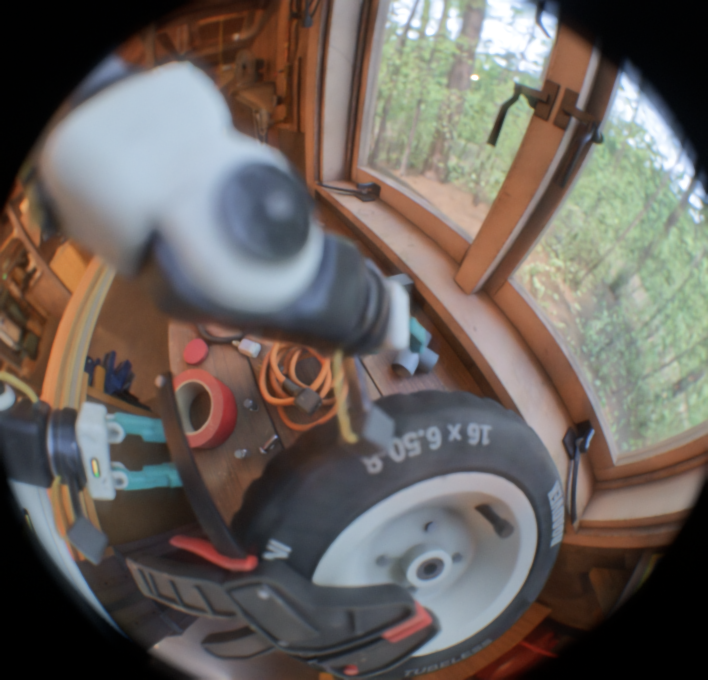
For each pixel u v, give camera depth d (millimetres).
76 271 841
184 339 326
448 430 156
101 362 385
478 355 294
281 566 81
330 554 104
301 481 130
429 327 388
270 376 287
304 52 209
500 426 159
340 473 134
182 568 54
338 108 341
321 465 138
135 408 451
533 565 79
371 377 332
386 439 115
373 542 152
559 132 80
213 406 235
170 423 111
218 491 215
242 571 68
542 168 129
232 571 66
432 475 140
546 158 117
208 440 213
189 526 323
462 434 155
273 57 302
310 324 78
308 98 322
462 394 197
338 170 522
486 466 142
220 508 202
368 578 127
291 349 340
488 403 194
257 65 329
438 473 141
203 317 53
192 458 105
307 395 257
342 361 133
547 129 89
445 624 62
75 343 215
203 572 57
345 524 117
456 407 172
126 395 498
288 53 216
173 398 122
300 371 324
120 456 298
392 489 133
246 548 95
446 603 92
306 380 318
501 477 140
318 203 595
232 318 52
